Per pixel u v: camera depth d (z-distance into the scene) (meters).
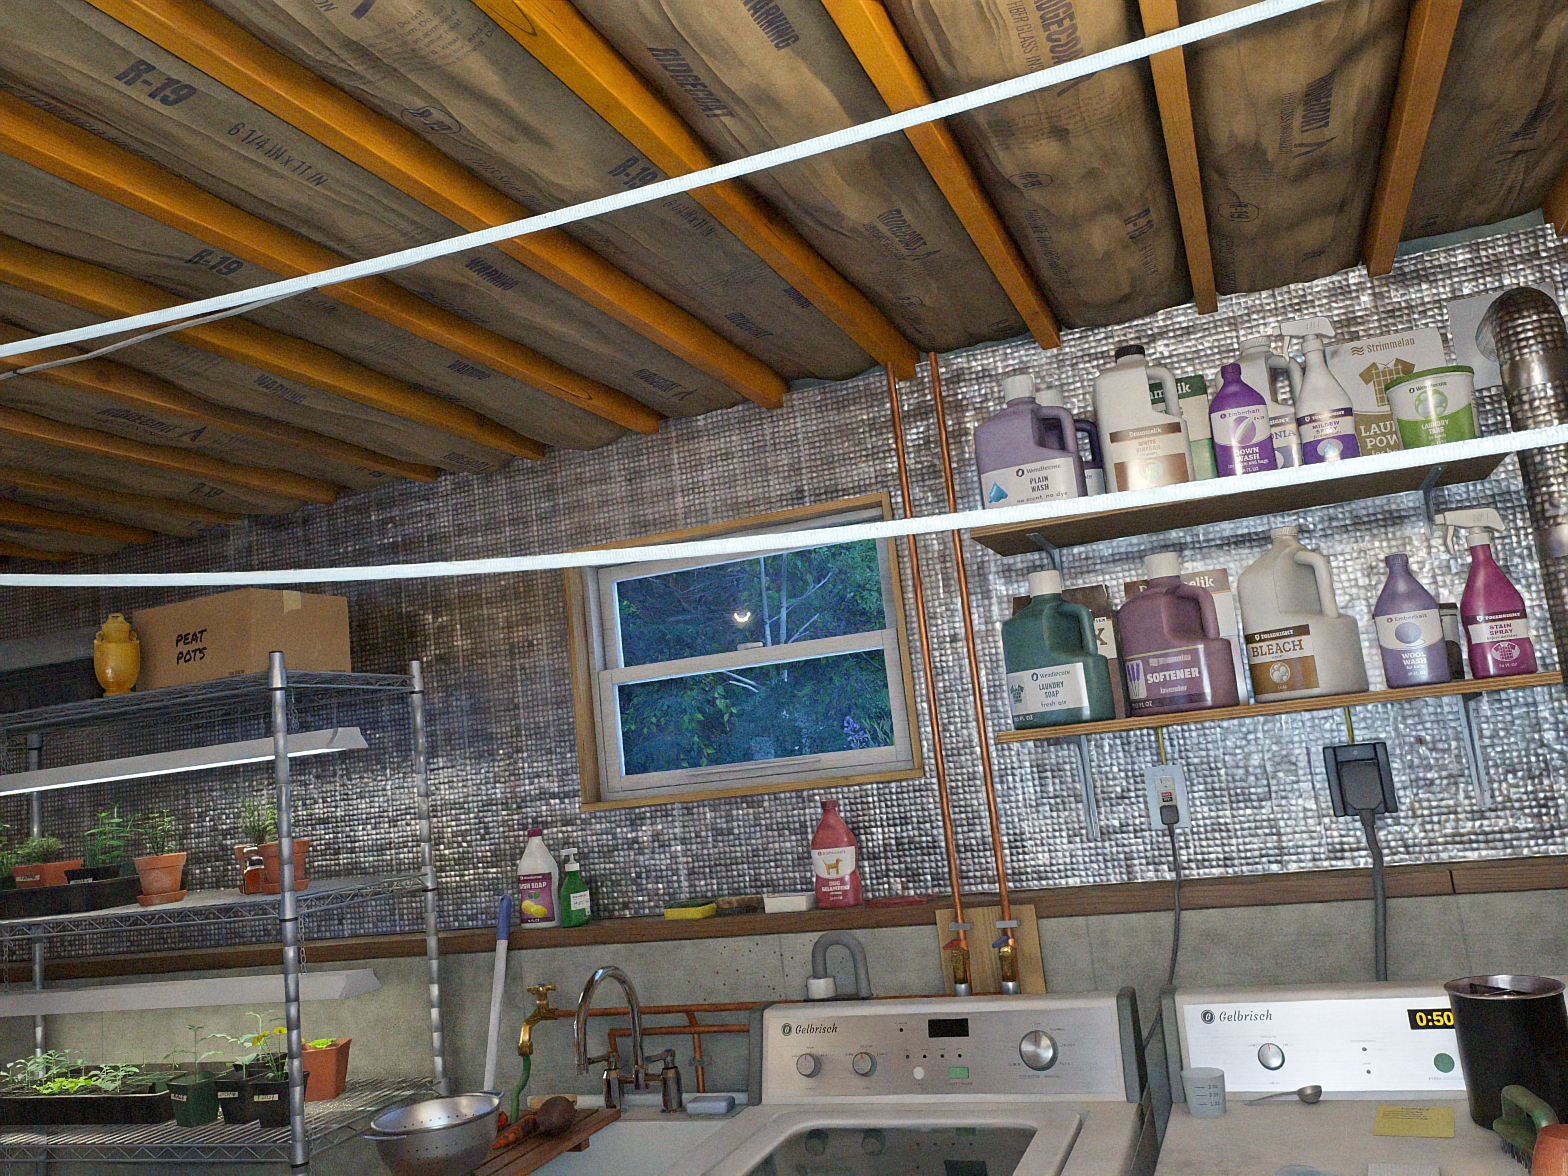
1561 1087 1.690
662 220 1.862
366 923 3.036
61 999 2.839
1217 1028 2.028
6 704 2.863
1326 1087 1.939
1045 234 2.008
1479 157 2.029
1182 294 2.457
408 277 1.921
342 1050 2.698
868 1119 2.075
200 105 1.420
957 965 2.312
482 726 2.971
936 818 2.562
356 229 1.738
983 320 2.511
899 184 1.818
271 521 3.268
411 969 2.844
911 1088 2.169
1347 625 2.116
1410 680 2.029
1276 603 2.121
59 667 2.812
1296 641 2.091
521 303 2.059
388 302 2.003
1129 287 2.264
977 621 2.567
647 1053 2.616
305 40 1.295
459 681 3.008
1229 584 2.317
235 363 2.233
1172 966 2.256
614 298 2.067
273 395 2.341
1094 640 2.235
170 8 1.242
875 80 1.479
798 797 2.671
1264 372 2.261
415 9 1.269
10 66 1.301
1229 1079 1.993
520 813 2.916
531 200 1.735
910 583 2.629
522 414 2.673
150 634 2.740
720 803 2.734
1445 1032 1.910
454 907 2.951
